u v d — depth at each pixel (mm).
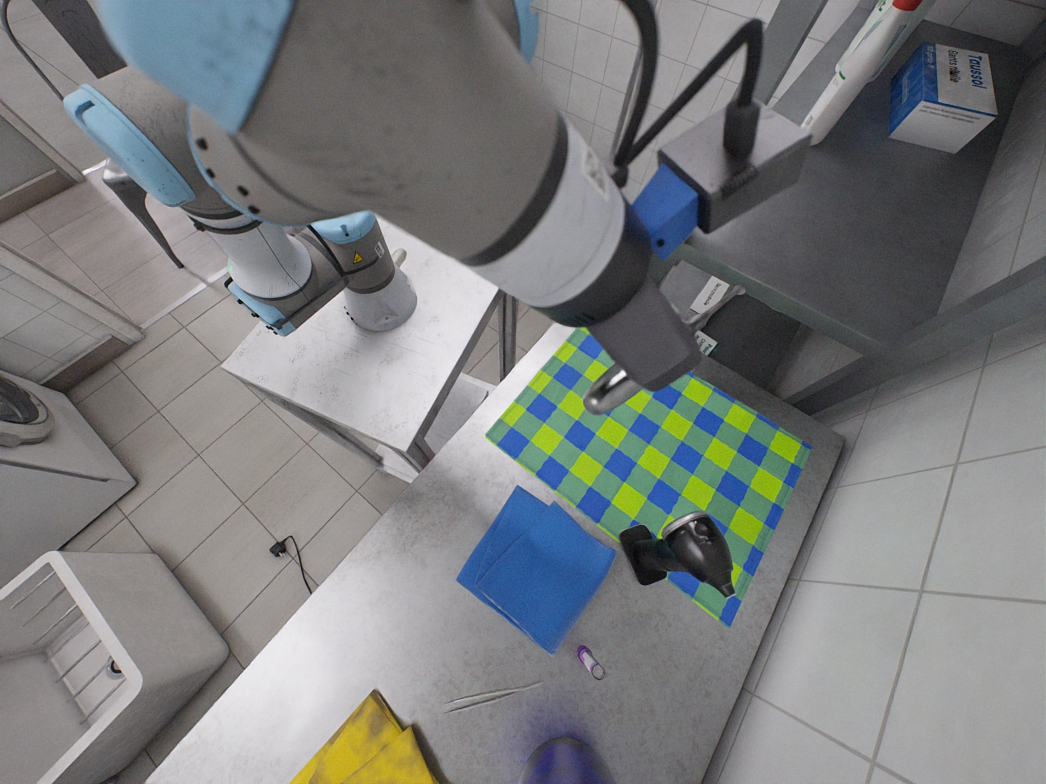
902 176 645
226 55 67
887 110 728
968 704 256
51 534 1235
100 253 1880
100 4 63
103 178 1471
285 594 1242
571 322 178
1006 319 398
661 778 389
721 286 1027
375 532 490
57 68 2607
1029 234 502
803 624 419
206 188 286
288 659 431
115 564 1114
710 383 584
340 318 667
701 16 1154
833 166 655
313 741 400
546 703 415
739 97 131
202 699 1124
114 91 232
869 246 575
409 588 462
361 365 626
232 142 114
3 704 972
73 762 829
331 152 86
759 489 514
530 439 543
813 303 528
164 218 1987
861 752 293
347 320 665
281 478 1405
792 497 511
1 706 966
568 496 509
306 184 107
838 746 310
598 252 139
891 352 498
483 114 91
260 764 392
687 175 154
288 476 1409
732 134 141
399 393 605
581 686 421
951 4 870
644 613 452
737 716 418
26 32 2818
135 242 1912
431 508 503
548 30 1459
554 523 483
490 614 451
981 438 374
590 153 128
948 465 387
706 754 397
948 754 249
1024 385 370
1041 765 213
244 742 400
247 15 63
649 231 168
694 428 552
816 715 342
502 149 98
